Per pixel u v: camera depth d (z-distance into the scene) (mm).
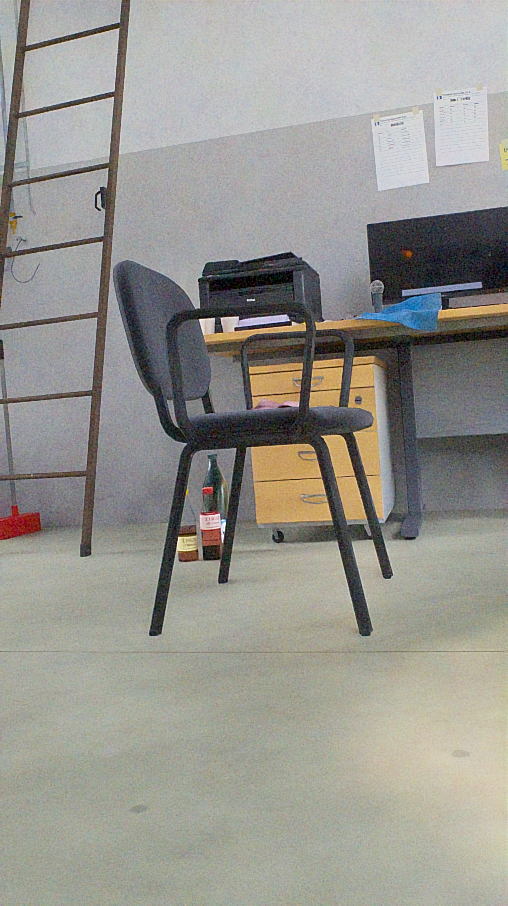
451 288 3047
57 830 891
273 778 982
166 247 3546
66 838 872
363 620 1579
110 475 3685
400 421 3348
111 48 3547
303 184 3380
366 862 782
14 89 3235
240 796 941
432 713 1151
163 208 3538
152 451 3627
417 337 3142
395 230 3084
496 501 3275
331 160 3345
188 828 875
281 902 727
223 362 3518
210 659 1496
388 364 3344
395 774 967
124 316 1695
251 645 1568
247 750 1071
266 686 1322
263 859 802
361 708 1192
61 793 983
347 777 969
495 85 3167
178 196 3517
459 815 858
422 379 3040
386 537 2752
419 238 3064
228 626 1726
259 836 847
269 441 1640
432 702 1193
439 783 935
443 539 2622
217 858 810
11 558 2912
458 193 3230
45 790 994
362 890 736
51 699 1335
